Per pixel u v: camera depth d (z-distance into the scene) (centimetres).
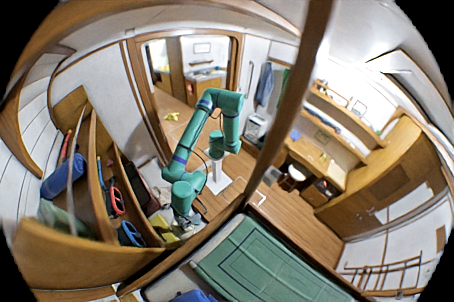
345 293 25.7
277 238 51.3
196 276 38.8
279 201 194.5
